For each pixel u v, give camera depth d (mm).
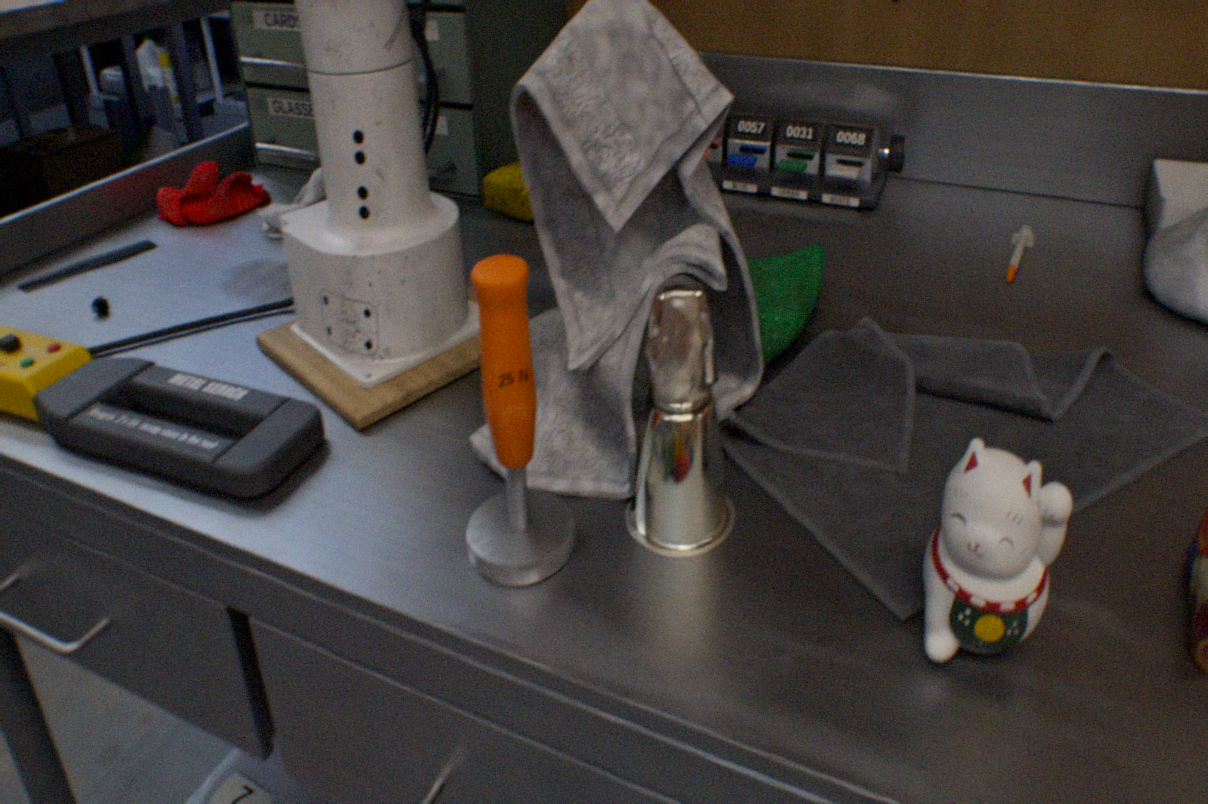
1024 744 399
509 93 1009
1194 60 863
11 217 879
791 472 565
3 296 835
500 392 468
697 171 511
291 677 560
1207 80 864
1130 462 561
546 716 459
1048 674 430
